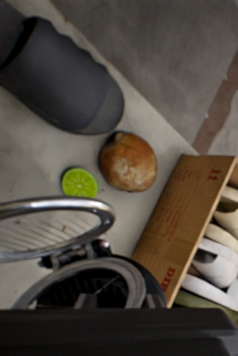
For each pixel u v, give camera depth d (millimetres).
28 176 454
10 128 424
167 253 571
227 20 1605
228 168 564
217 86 1663
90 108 436
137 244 623
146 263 590
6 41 382
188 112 1561
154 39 1331
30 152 449
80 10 1098
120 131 528
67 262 235
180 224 578
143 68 1326
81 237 208
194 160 626
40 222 482
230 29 1635
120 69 1254
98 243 223
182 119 1544
